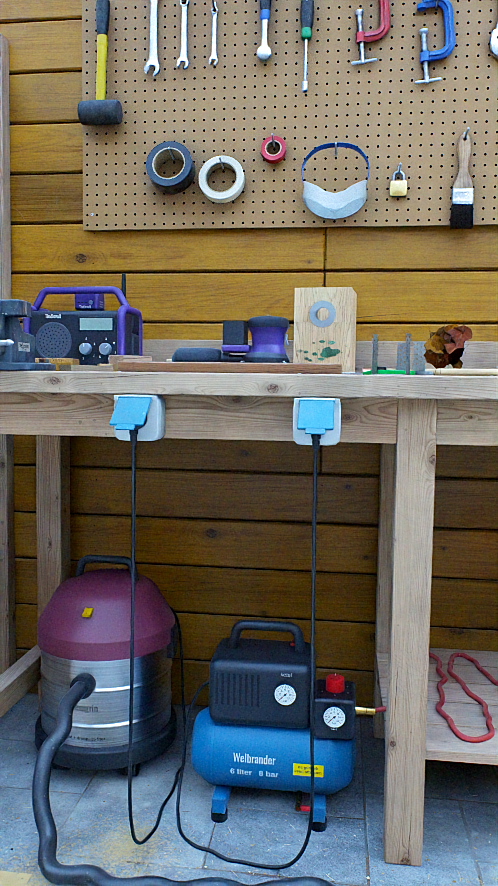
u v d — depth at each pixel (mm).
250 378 1274
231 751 1476
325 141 1801
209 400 1335
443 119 1761
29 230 1941
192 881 1253
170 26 1829
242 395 1279
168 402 1346
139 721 1605
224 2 1807
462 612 1869
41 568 1913
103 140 1873
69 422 1374
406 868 1342
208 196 1808
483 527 1847
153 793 1575
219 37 1815
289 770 1459
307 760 1454
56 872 1273
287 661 1475
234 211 1843
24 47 1905
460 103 1753
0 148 1886
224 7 1808
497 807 1540
